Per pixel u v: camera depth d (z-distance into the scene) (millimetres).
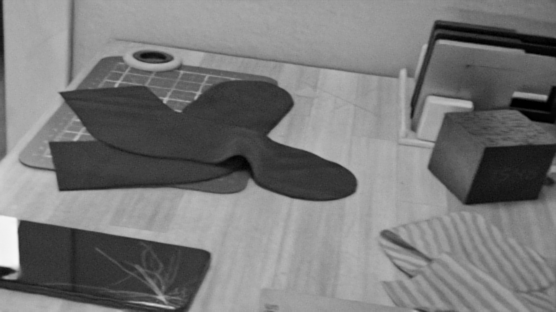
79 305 580
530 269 675
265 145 803
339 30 996
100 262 610
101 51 971
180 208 700
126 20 1015
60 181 711
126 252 623
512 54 803
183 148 776
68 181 712
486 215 746
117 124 807
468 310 610
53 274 593
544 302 640
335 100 925
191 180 732
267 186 742
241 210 708
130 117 823
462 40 831
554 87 883
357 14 983
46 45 1026
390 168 802
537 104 895
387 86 976
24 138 774
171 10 1002
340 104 918
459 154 757
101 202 695
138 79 908
